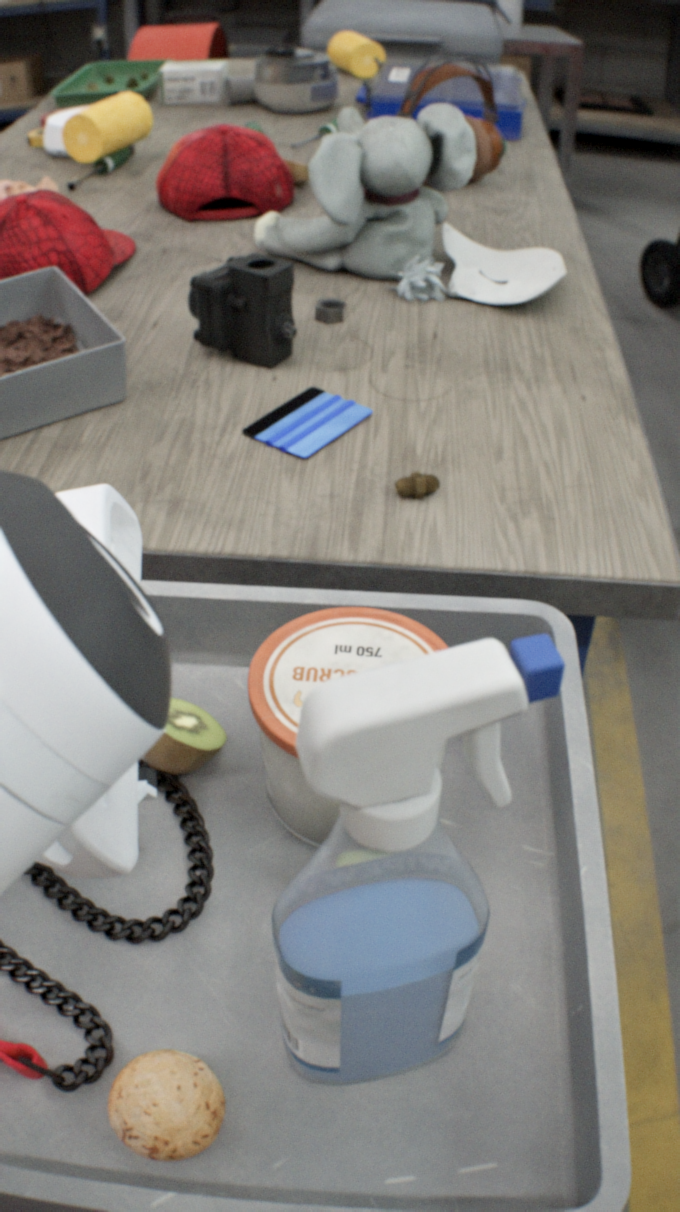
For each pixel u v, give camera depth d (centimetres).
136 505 83.9
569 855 56.8
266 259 97.6
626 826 157.8
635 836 156.3
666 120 421.0
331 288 116.2
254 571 80.0
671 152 439.7
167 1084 45.5
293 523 82.4
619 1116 42.7
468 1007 53.1
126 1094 45.3
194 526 81.9
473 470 88.5
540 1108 48.4
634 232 351.4
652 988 135.8
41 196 111.0
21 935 55.5
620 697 179.1
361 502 84.7
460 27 218.0
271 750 57.9
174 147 133.3
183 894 58.3
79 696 30.1
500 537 81.5
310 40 221.0
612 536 82.0
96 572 31.7
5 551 30.9
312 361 102.6
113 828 48.9
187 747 61.6
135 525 57.4
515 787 64.8
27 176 151.1
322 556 79.3
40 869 58.5
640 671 184.0
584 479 88.0
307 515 83.2
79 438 91.6
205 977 54.2
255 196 130.7
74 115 141.8
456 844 61.5
